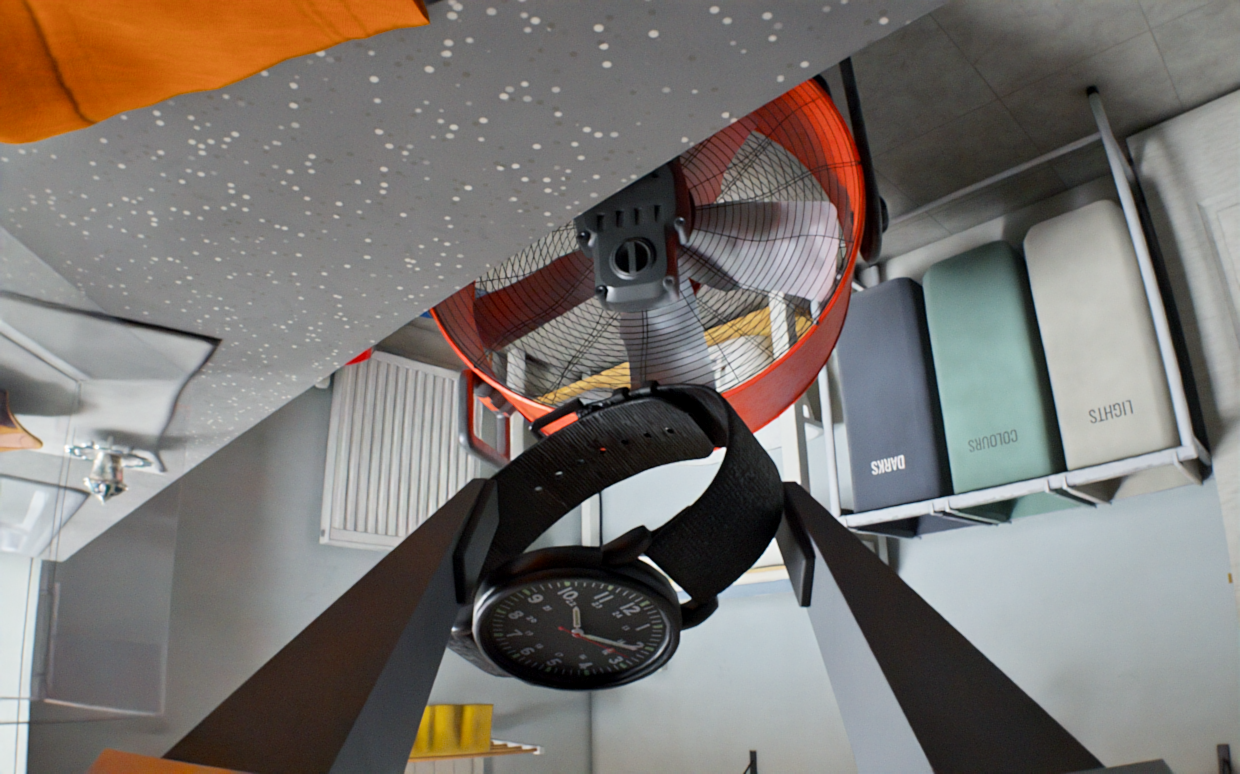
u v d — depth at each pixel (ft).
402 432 7.666
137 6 0.416
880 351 5.690
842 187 3.871
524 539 0.579
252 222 0.706
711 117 0.590
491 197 0.688
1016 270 5.115
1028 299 5.111
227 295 0.850
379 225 0.724
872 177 3.495
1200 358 4.583
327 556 7.038
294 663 0.282
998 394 4.958
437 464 7.839
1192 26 4.139
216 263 0.777
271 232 0.725
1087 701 5.052
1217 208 4.658
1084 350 4.581
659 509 8.679
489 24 0.491
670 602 0.430
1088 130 5.216
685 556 0.423
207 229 0.712
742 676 7.352
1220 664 4.447
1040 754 0.229
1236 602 4.090
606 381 7.998
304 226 0.719
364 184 0.659
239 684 6.109
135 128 0.558
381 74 0.529
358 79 0.532
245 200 0.669
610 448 0.549
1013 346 4.946
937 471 5.220
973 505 4.926
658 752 7.870
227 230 0.716
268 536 6.680
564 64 0.531
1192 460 4.469
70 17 0.426
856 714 0.316
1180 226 4.828
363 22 0.467
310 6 0.452
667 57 0.527
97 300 0.843
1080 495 4.642
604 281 3.348
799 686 6.871
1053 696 5.245
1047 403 4.862
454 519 0.434
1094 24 4.218
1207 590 4.639
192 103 0.538
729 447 0.427
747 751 7.091
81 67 0.469
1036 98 4.914
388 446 7.492
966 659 0.290
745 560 0.442
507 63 0.527
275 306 0.883
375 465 7.337
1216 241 4.634
